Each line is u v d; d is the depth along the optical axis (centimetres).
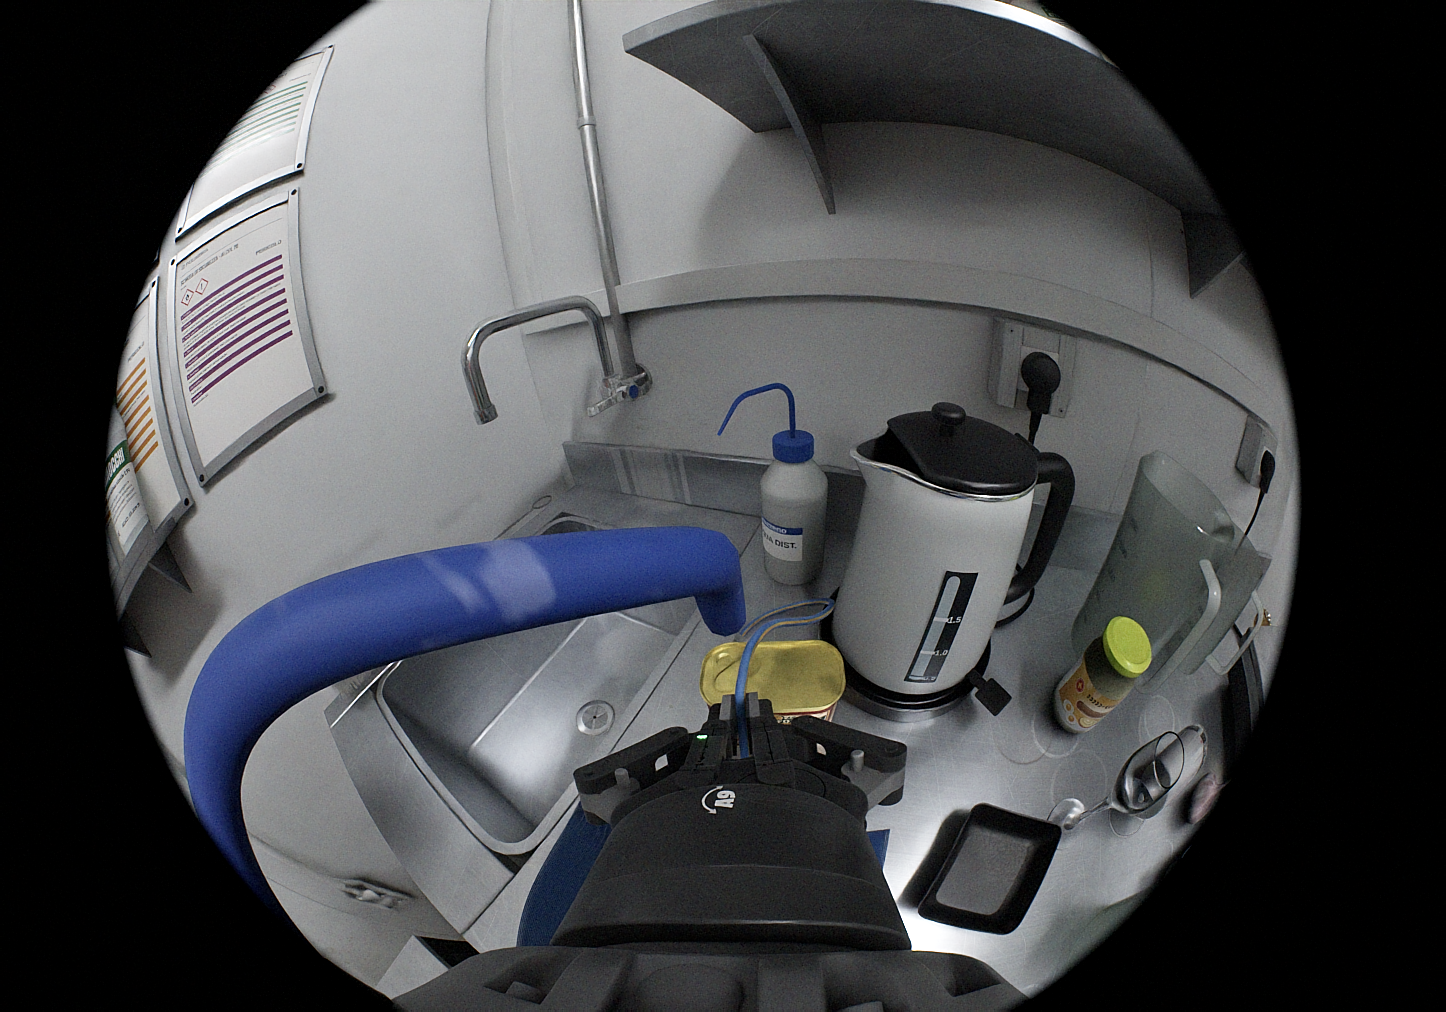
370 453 38.9
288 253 17.8
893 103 16.4
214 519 16.0
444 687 42.5
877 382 38.1
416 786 22.0
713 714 17.6
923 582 20.8
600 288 47.3
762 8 6.6
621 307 45.3
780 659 25.5
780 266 34.0
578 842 19.9
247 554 21.2
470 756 44.1
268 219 11.7
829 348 38.7
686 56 12.0
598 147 34.2
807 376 41.7
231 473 18.5
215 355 12.3
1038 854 9.7
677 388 51.1
